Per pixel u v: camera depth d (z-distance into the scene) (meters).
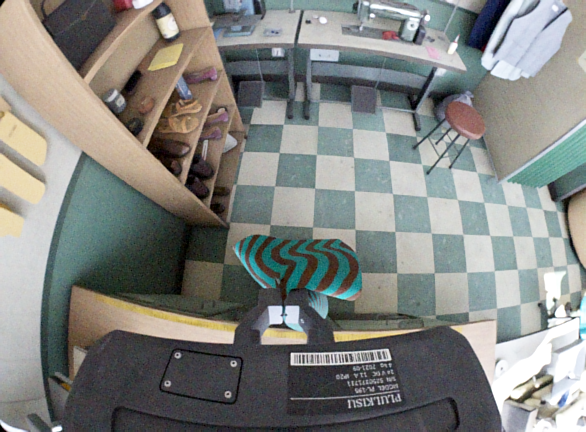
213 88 1.102
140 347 0.080
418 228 1.600
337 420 0.066
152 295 0.958
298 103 1.965
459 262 1.519
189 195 0.980
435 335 0.100
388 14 1.072
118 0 0.431
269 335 0.548
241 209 1.612
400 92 2.074
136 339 0.083
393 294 1.442
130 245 0.919
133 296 0.772
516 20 0.714
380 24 1.304
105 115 0.445
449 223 1.620
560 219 1.673
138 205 0.972
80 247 0.617
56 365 0.404
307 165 1.745
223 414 0.064
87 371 0.058
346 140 1.836
